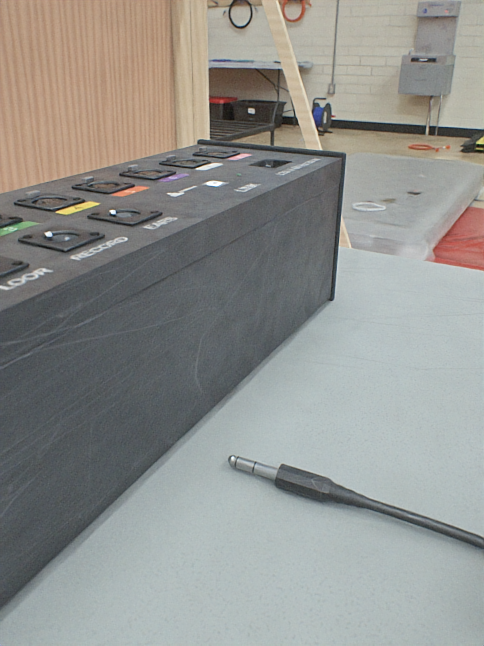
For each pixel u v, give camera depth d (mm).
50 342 222
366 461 324
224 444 337
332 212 470
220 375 356
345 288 551
